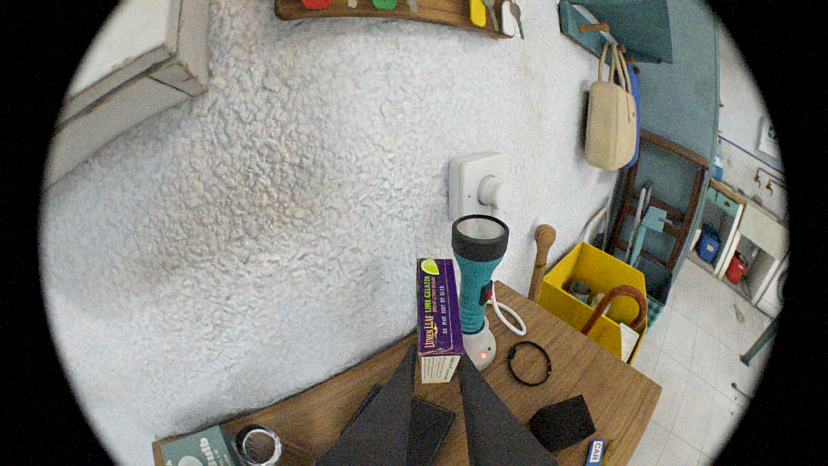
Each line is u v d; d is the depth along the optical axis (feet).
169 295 0.571
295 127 0.664
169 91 0.244
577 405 0.733
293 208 0.762
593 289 2.576
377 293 1.119
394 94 0.799
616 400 0.810
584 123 1.785
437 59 0.827
